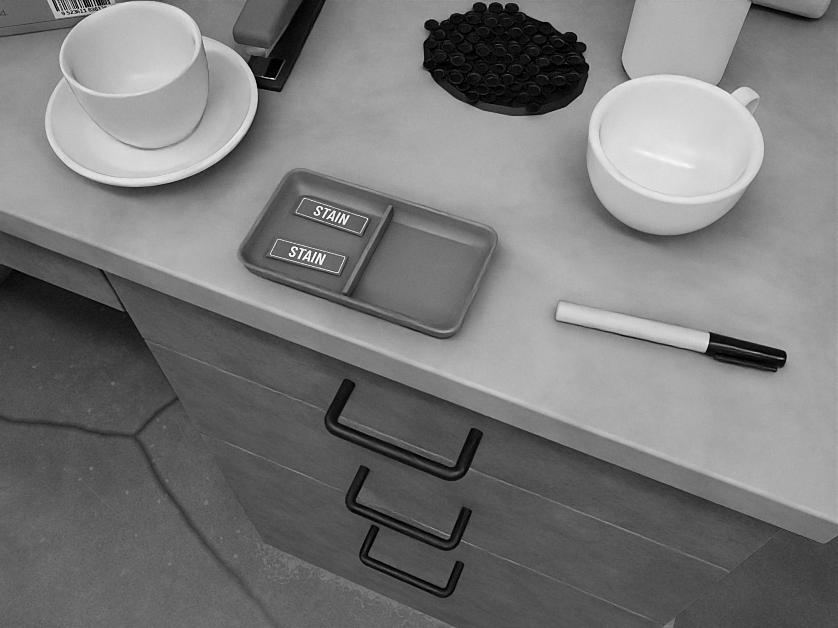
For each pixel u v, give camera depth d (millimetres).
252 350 641
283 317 520
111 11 556
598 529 653
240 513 1371
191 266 537
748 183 489
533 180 572
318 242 542
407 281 526
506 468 628
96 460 1421
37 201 565
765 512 471
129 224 555
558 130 595
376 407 633
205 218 557
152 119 534
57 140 561
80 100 531
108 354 1528
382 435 677
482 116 603
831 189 565
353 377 604
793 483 459
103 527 1361
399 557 987
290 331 533
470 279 525
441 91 616
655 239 545
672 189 558
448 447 640
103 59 573
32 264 682
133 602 1299
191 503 1381
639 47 590
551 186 569
